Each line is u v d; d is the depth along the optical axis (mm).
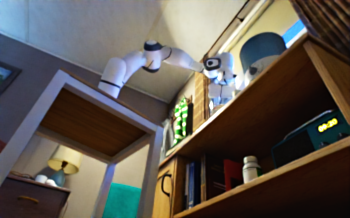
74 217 1744
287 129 888
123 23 2218
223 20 2092
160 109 2869
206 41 2278
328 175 503
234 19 1890
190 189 950
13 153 553
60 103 903
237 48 1852
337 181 520
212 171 920
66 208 1632
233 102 803
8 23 2352
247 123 884
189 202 917
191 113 2164
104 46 2449
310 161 468
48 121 1011
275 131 905
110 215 1758
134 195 1958
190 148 1069
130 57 1309
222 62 1279
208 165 928
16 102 2055
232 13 2034
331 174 498
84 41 2425
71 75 779
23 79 2220
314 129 602
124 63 1163
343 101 445
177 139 1938
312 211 679
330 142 549
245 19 1827
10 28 2396
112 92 1102
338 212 663
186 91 2545
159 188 1178
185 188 986
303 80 697
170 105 2919
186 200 940
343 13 879
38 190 1385
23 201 1319
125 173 2150
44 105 664
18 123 1956
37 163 1843
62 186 1665
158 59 1403
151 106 2825
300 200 626
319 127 590
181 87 2744
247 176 660
